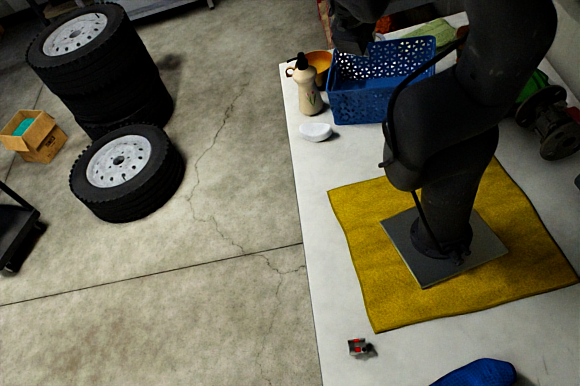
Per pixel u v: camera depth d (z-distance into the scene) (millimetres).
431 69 1037
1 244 2377
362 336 790
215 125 2669
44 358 2044
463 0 382
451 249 781
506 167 907
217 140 2585
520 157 912
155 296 2070
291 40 2961
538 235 802
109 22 2307
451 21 1220
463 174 634
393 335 776
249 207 2223
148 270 2171
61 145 2989
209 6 3484
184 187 2435
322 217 962
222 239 2154
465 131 497
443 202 686
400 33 1251
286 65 1313
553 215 821
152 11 3498
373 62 1122
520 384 681
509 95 460
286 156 2356
